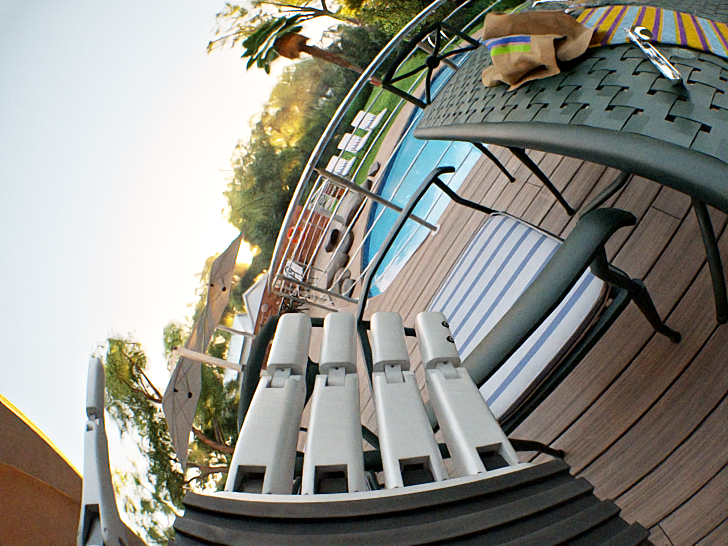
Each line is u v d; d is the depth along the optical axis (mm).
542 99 257
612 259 883
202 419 8703
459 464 68
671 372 646
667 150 134
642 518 568
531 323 281
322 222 8032
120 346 3541
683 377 615
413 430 69
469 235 1609
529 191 1301
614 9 161
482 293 642
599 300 435
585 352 467
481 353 316
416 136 638
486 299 626
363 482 54
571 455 813
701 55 79
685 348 629
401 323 113
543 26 217
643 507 580
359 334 708
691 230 660
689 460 531
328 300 4453
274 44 3628
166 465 4280
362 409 2153
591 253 254
